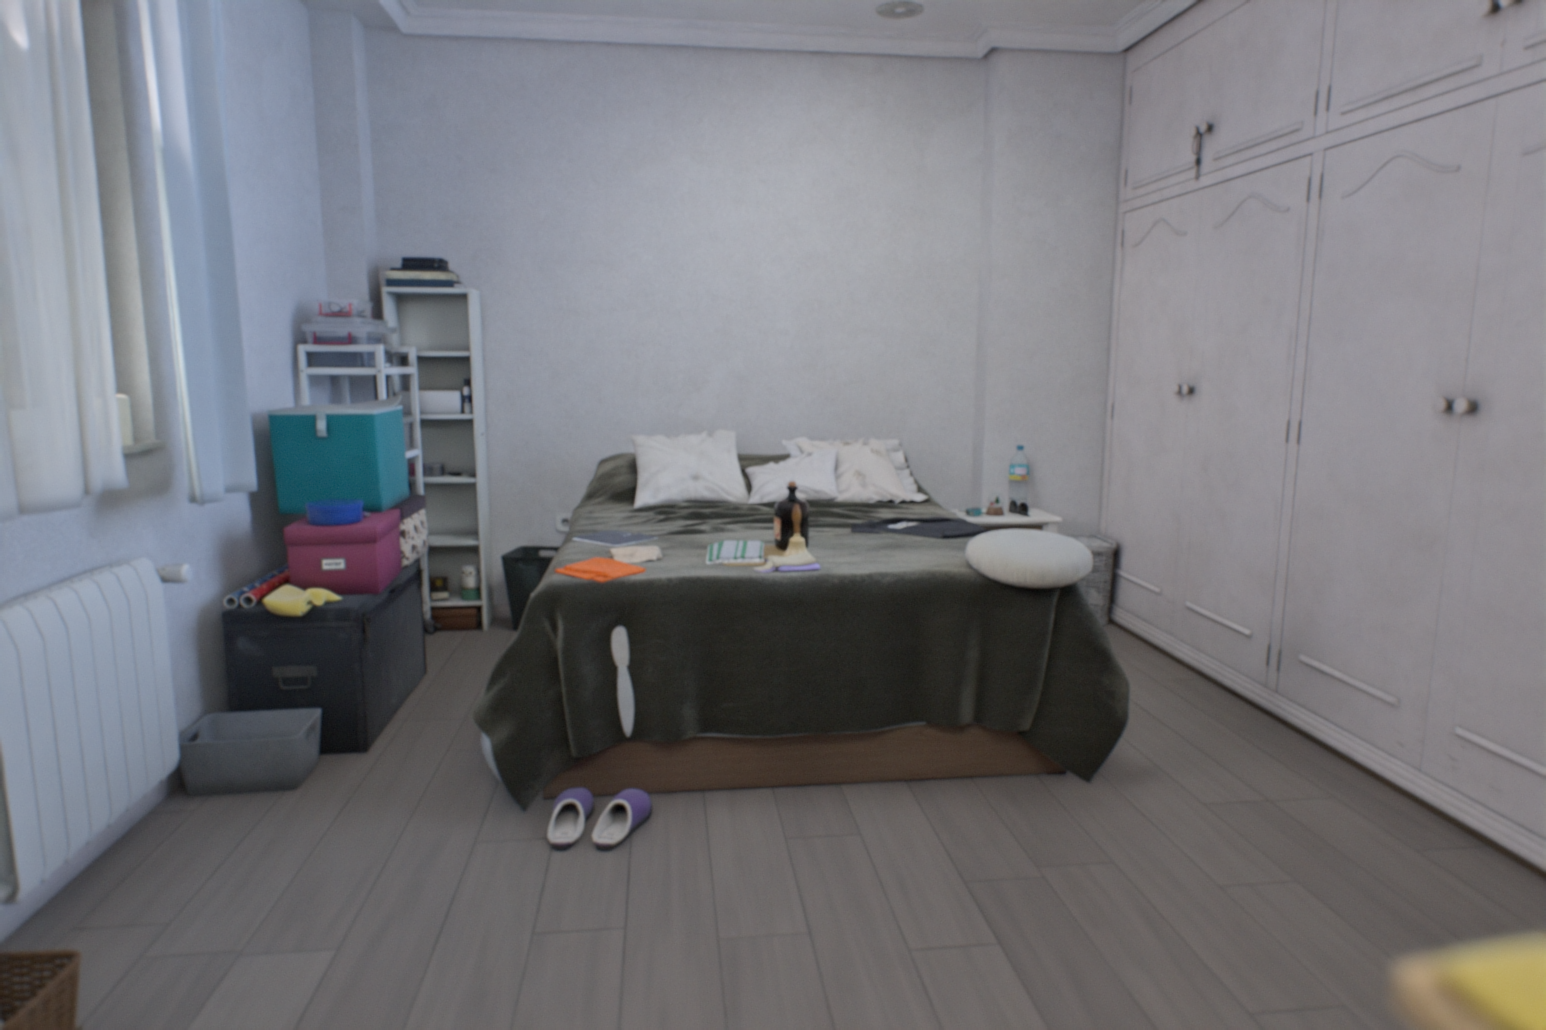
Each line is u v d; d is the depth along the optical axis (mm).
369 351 3642
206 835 2446
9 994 1720
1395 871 2297
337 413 3176
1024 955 1967
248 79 3281
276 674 2884
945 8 3919
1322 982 1886
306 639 2881
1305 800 2667
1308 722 3095
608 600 2574
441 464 4225
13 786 1871
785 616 2635
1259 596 3361
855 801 2649
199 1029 1741
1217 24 3560
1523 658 2330
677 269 4339
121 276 2570
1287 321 3188
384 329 4228
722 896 2178
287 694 2900
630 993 1844
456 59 4093
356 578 3026
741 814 2571
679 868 2297
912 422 4581
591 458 4425
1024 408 4472
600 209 4259
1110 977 1898
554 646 2559
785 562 2743
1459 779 2523
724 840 2432
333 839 2428
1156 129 4008
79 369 2088
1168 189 3920
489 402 4331
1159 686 3595
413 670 3512
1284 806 2630
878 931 2048
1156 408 4042
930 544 3152
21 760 1895
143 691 2340
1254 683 3388
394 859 2333
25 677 1911
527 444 4380
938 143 4392
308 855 2350
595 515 3704
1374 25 2782
